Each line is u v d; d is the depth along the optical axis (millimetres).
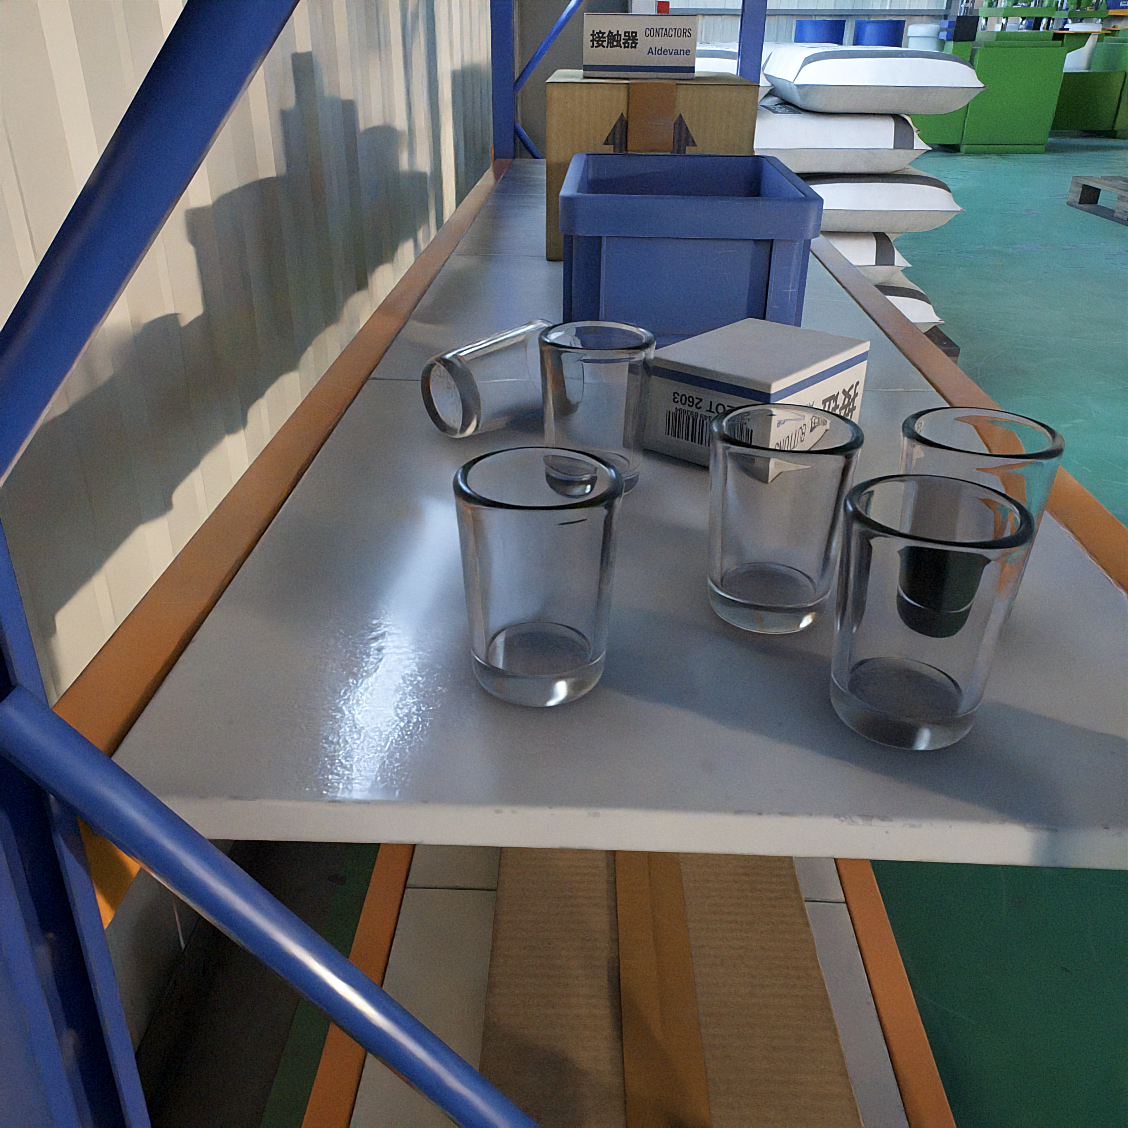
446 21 2562
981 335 3309
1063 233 4940
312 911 1135
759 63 1957
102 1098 417
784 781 367
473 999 891
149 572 947
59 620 791
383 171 1866
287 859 1205
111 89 859
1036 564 520
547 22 4160
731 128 1102
